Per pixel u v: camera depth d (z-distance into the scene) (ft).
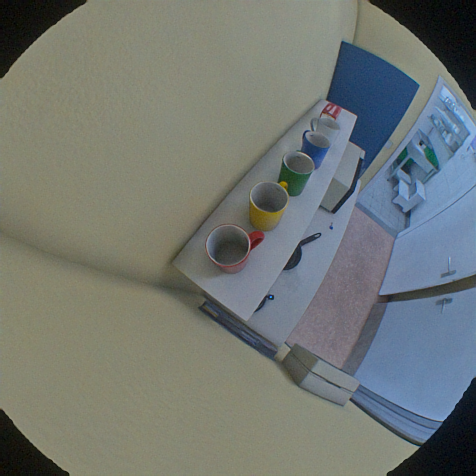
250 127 1.085
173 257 1.308
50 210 0.354
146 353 0.434
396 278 4.383
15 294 0.167
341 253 5.770
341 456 0.187
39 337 0.165
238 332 1.680
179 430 0.214
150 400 0.260
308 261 2.898
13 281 0.179
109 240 0.669
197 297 2.294
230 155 1.124
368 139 2.471
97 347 0.295
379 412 1.689
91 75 0.214
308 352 1.241
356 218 6.180
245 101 0.837
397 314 3.407
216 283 1.226
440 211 2.954
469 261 1.201
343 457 0.178
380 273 5.310
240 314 1.141
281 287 2.797
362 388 2.912
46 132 0.219
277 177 1.491
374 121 2.044
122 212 0.657
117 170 0.519
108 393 0.199
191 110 0.610
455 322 1.115
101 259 0.674
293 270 2.872
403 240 4.923
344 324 4.903
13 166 0.173
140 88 0.369
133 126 0.457
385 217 6.074
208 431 0.250
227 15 0.280
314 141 1.385
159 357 0.463
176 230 1.132
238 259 1.248
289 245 1.275
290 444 0.274
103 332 0.365
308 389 0.941
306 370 1.045
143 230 0.846
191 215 1.186
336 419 0.544
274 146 1.637
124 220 0.692
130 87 0.340
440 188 3.413
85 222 0.510
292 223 1.331
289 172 1.155
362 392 2.785
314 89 1.584
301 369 1.118
